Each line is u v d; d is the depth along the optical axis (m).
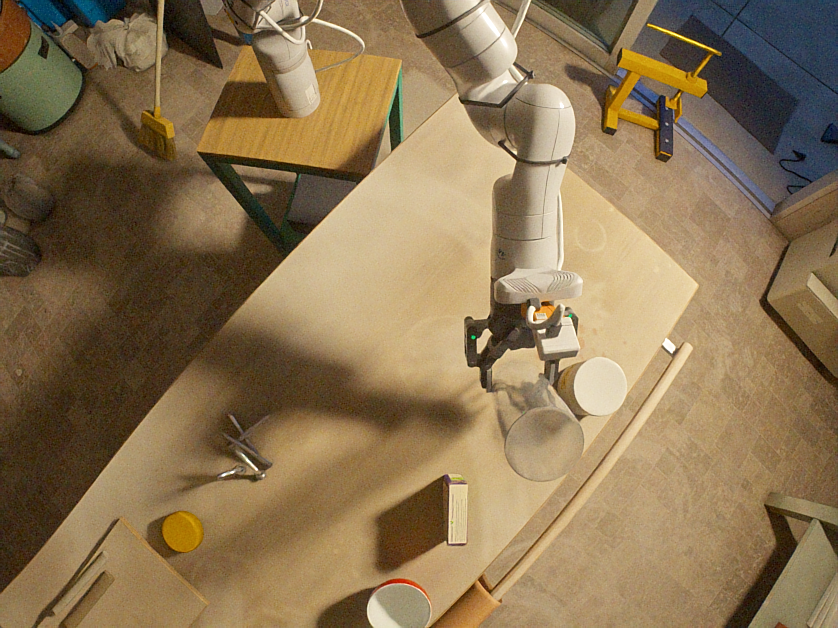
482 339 0.676
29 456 1.425
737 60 1.824
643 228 1.618
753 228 1.628
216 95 1.736
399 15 1.823
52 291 1.562
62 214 1.632
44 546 0.598
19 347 1.514
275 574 0.603
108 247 1.599
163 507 0.620
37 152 1.701
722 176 1.675
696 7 1.897
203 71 1.767
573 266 0.699
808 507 1.202
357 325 0.679
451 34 0.333
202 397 0.656
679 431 1.464
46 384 1.486
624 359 0.670
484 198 0.721
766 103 1.768
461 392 0.660
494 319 0.522
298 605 0.593
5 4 1.288
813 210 1.407
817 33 1.885
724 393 1.490
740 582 1.336
